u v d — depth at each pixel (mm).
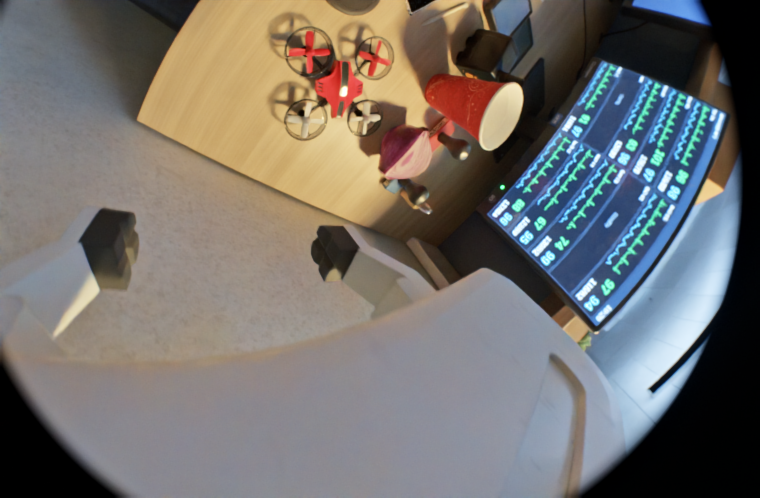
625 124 213
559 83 412
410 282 65
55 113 79
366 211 364
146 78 210
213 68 158
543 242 271
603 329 1525
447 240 614
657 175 158
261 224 197
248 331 105
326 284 195
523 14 227
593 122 260
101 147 104
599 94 259
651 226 150
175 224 122
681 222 115
